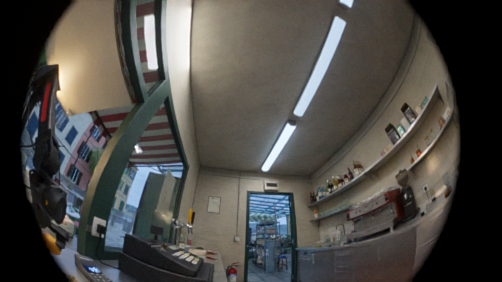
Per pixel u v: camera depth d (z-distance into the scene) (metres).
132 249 0.296
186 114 1.427
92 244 0.179
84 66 0.286
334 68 1.093
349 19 0.619
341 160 2.077
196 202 2.277
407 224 0.345
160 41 0.574
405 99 0.750
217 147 2.250
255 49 1.069
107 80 0.420
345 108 1.470
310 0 0.604
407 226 0.312
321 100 1.437
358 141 1.709
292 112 1.593
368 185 1.358
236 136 2.022
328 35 0.809
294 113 1.556
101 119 1.330
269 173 2.915
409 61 0.481
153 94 0.686
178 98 1.107
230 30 0.930
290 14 0.761
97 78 0.382
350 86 1.210
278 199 9.473
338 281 0.725
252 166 2.692
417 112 0.517
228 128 1.899
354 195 1.592
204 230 1.984
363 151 1.578
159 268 0.287
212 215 2.182
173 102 1.017
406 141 0.762
